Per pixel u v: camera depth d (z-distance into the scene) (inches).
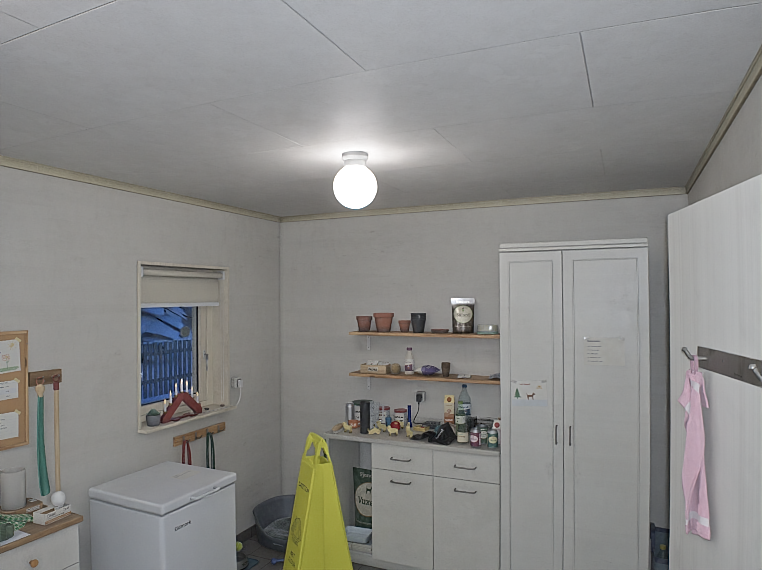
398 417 152.77
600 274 114.94
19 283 98.69
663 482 129.61
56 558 87.47
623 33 52.80
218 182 122.24
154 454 127.40
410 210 157.63
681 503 52.96
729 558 41.95
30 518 87.81
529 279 121.04
